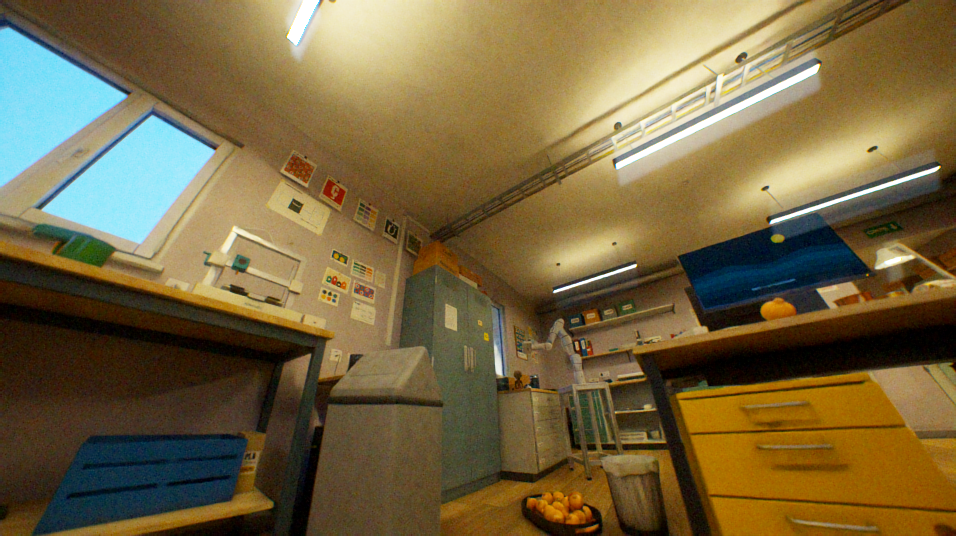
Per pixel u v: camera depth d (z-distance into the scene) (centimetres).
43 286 49.3
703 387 273.9
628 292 424.1
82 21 100.4
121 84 110.7
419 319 204.9
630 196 260.9
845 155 205.5
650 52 147.0
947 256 294.3
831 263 80.1
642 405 349.7
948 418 187.3
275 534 69.2
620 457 125.7
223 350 111.5
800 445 46.2
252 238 113.3
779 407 51.9
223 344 112.2
